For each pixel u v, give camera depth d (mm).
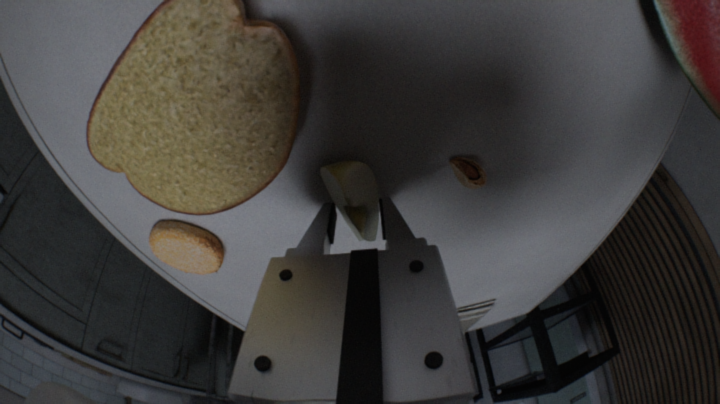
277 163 136
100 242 897
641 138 169
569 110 149
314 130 150
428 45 118
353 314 89
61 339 515
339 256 126
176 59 88
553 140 170
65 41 73
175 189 140
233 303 333
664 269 711
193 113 108
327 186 173
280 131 122
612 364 996
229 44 89
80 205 798
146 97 97
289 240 227
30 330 367
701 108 386
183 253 207
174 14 74
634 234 966
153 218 191
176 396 1161
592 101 142
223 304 337
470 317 463
